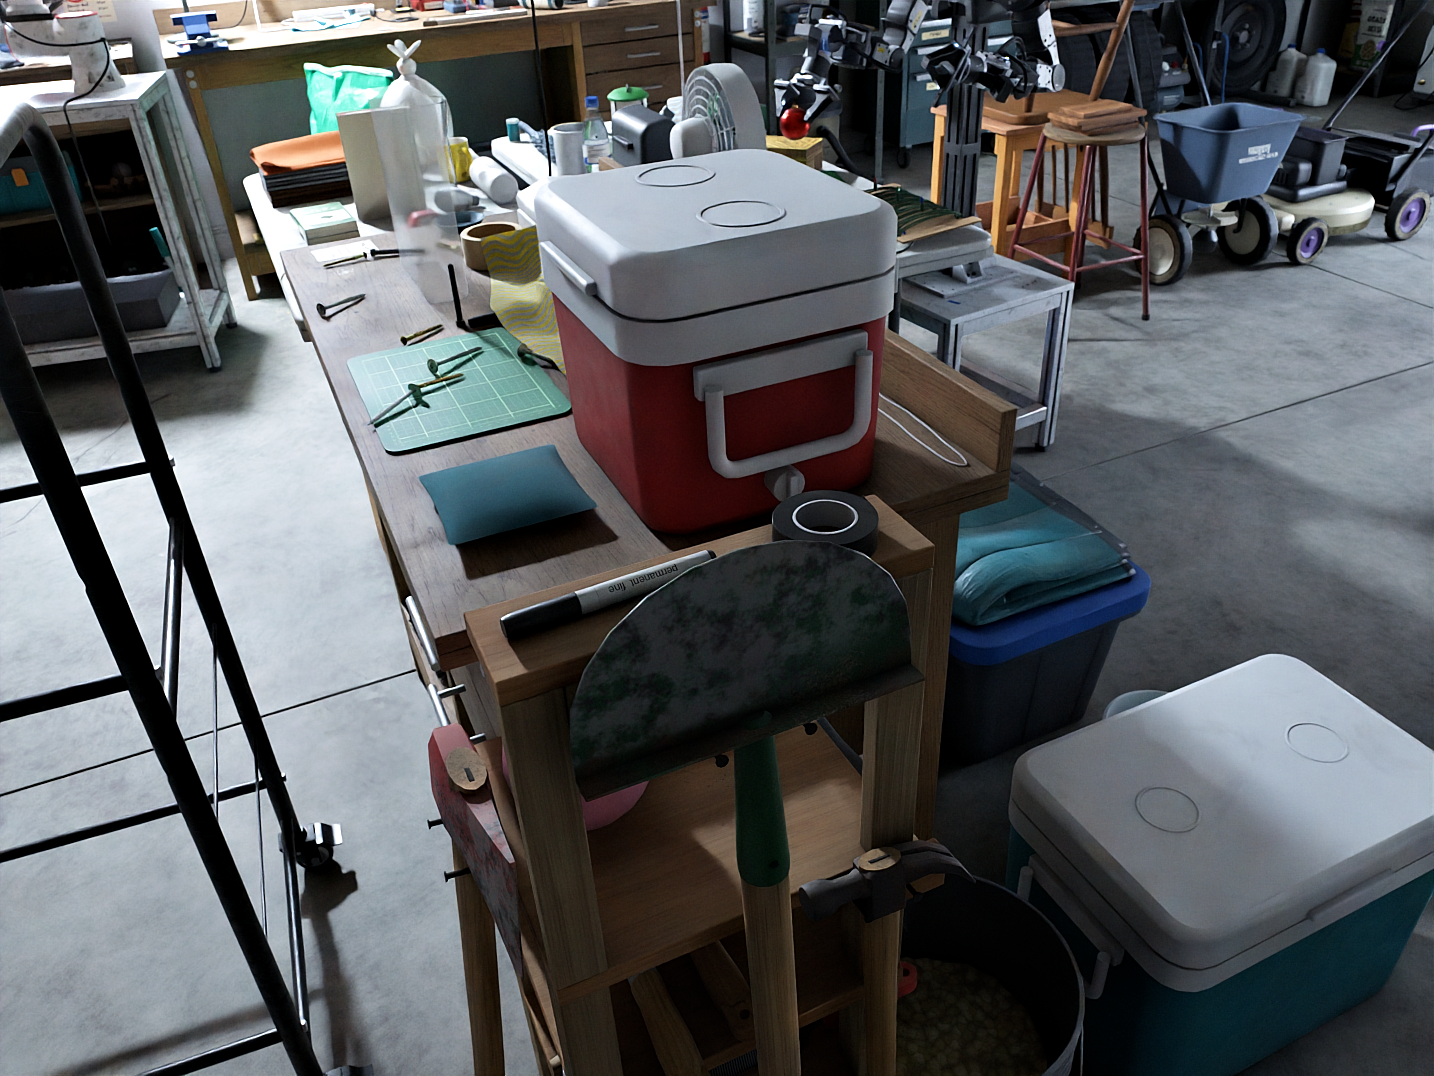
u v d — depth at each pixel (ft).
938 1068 4.288
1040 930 4.310
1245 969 4.329
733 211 3.251
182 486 10.019
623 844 2.855
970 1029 4.392
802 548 2.092
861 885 2.663
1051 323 9.227
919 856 2.714
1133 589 6.256
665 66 14.886
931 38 16.869
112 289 12.198
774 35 15.760
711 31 16.985
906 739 2.595
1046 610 6.177
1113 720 5.039
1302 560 8.272
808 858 2.789
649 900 2.702
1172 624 7.699
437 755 2.870
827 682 2.263
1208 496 9.093
